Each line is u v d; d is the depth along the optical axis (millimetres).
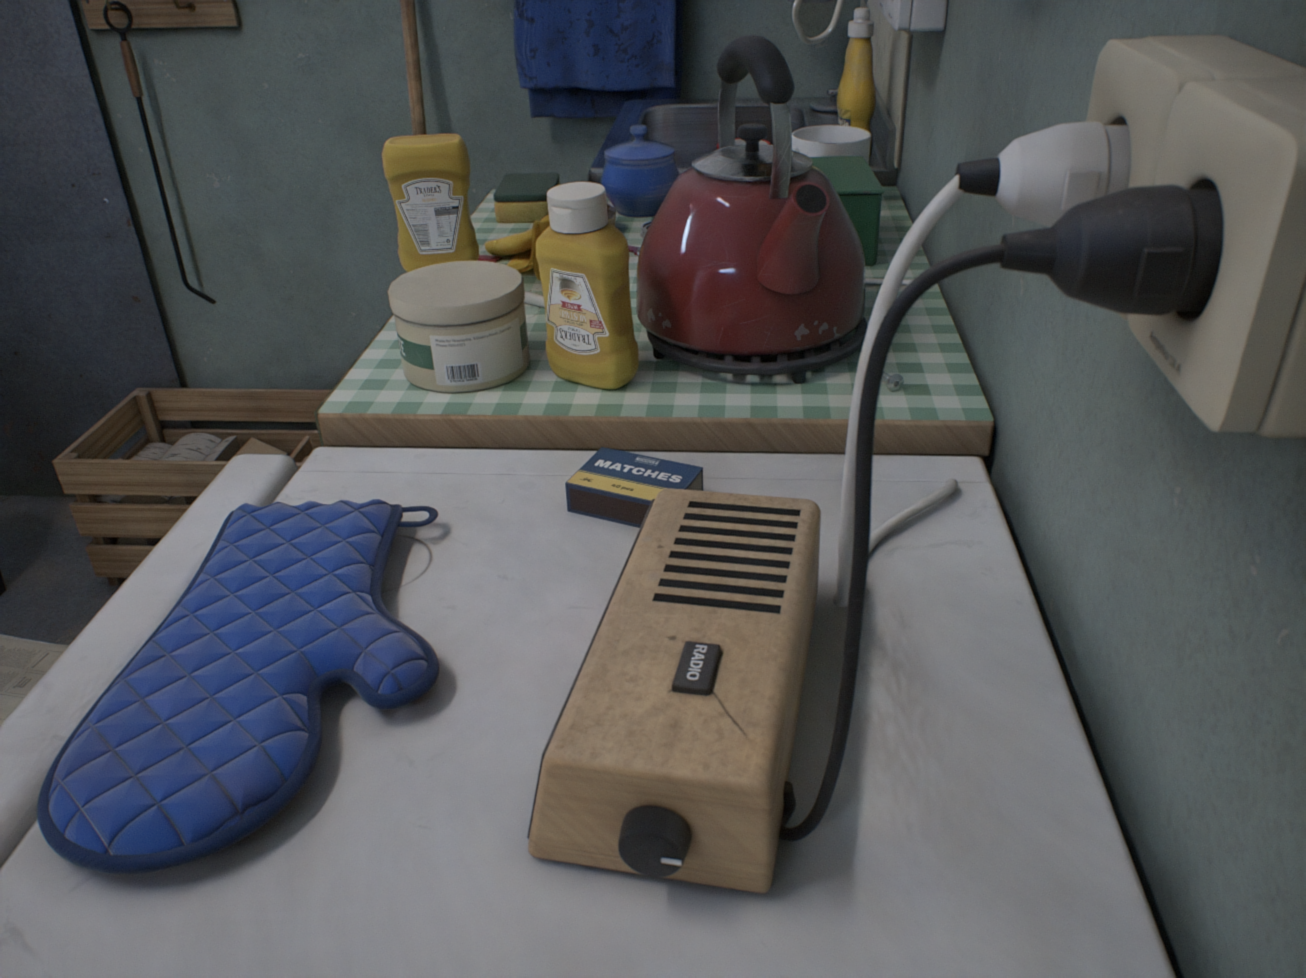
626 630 475
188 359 2173
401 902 432
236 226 2013
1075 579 565
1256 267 274
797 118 1609
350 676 528
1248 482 373
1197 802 409
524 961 407
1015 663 547
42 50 1843
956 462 727
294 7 1799
